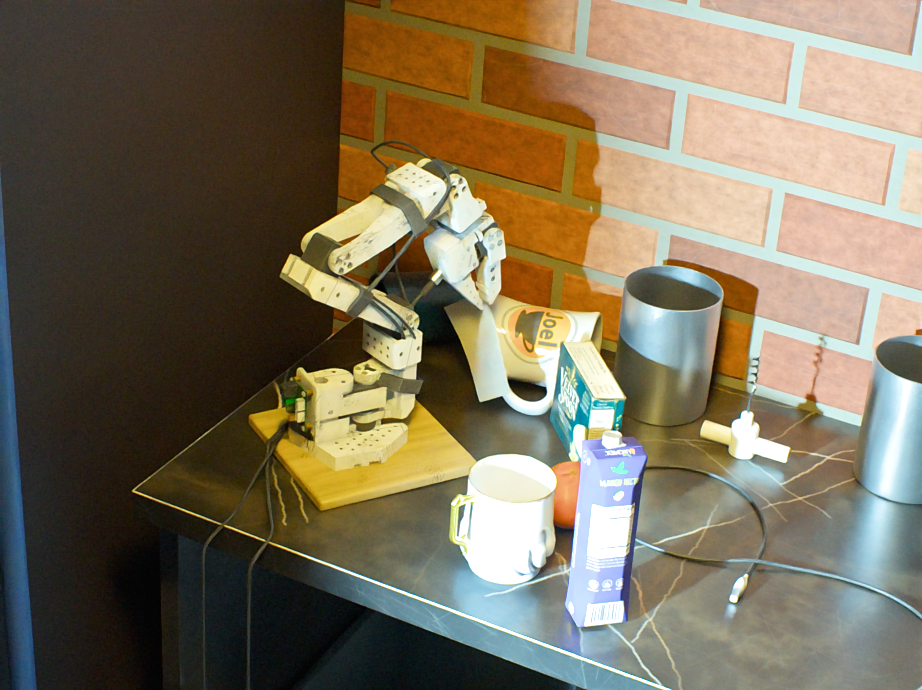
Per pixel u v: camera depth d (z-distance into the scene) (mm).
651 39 1802
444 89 1936
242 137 1843
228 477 1712
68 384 1685
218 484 1701
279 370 2052
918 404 1688
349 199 2055
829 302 1823
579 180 1905
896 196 1746
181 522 1669
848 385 1849
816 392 1871
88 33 1566
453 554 1626
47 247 1598
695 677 1494
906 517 1720
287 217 1972
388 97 1974
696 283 1861
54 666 1794
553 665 1525
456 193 1681
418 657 2201
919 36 1672
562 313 1858
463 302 1825
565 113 1880
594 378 1738
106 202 1660
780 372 1882
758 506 1716
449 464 1735
